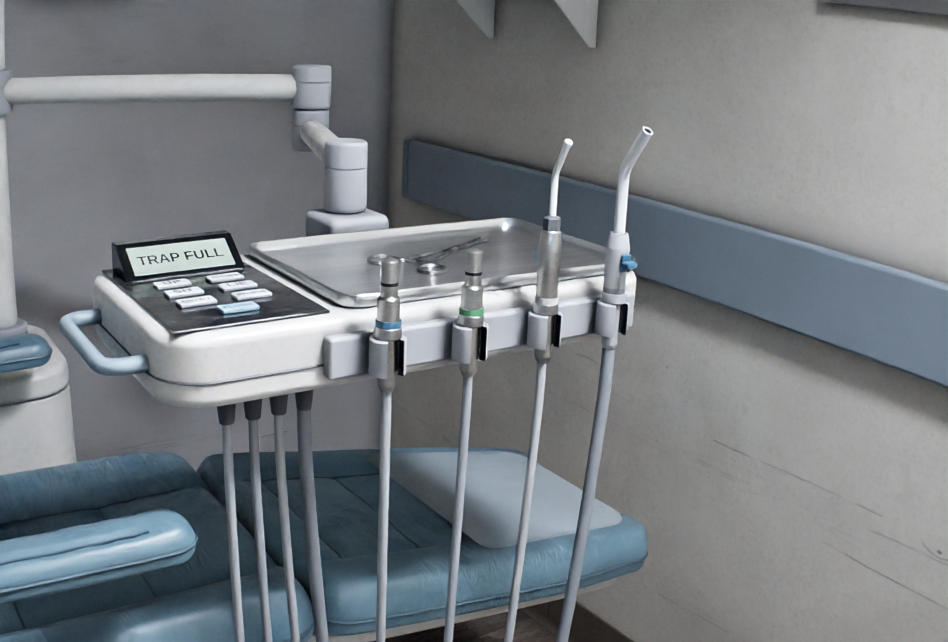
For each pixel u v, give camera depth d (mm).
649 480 1904
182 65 2176
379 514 993
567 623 1193
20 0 1936
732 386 1700
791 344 1581
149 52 2125
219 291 997
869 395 1466
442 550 1345
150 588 1185
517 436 2240
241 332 897
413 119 2412
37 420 1517
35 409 1510
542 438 2166
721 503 1755
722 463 1741
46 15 1976
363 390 2686
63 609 1113
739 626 1750
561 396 2093
